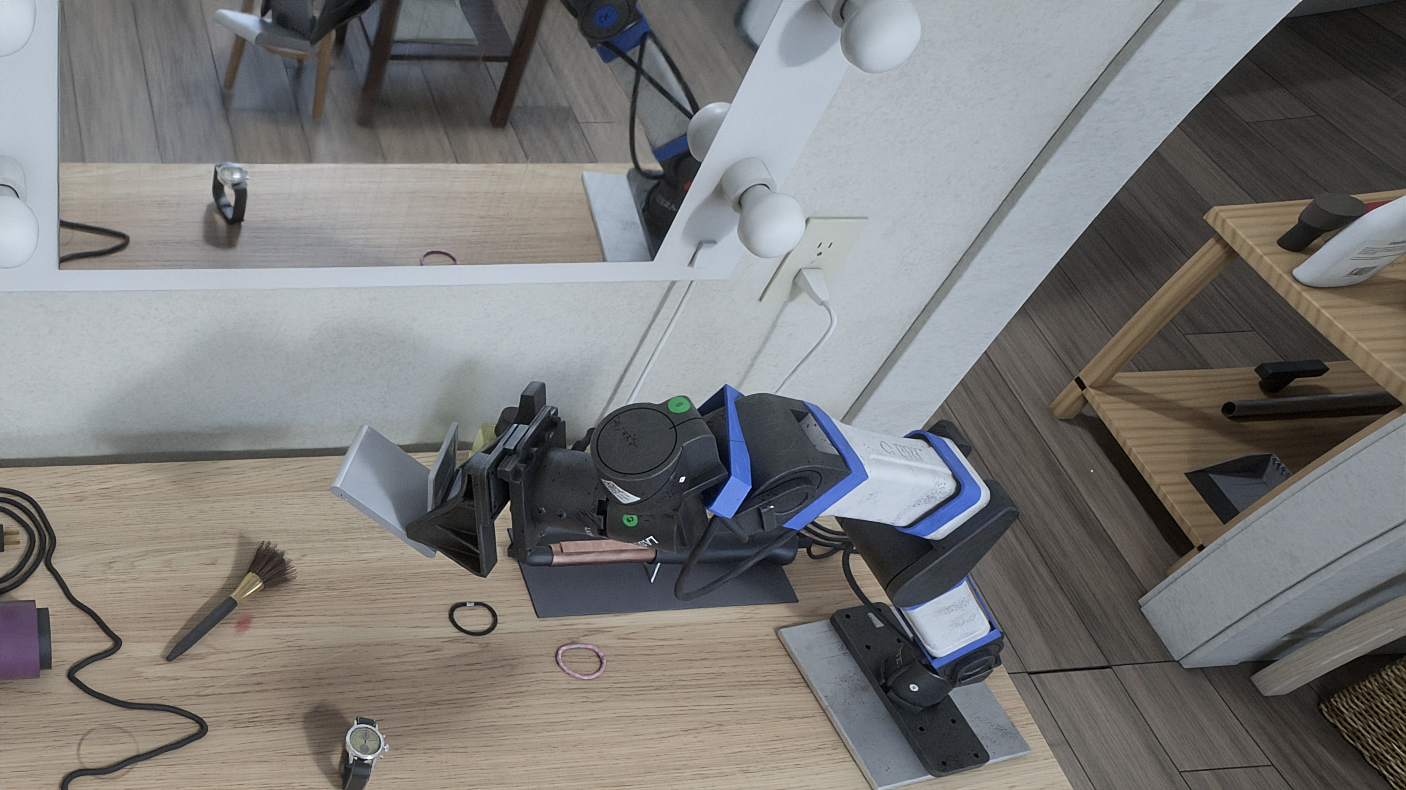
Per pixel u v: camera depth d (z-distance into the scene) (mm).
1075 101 1251
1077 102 1252
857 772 1268
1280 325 3026
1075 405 2724
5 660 1166
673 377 1506
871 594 1404
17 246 1030
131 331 1316
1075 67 1217
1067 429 2743
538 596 1347
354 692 1255
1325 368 2690
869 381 1567
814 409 876
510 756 1233
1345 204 2265
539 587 1354
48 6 970
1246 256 2333
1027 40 1182
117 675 1235
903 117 1235
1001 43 1180
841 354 1517
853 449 868
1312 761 2300
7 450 1439
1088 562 2523
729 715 1290
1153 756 2267
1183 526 2484
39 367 1339
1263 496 2339
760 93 1132
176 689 1233
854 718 1294
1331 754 2314
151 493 1373
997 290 1436
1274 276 2291
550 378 1475
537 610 1336
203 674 1247
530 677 1289
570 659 1308
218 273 1210
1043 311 2971
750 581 1391
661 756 1253
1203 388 2713
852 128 1237
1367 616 2218
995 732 1304
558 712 1269
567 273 1279
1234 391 2717
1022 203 1329
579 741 1252
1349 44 3755
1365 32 3790
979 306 1454
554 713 1267
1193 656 2371
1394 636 2213
